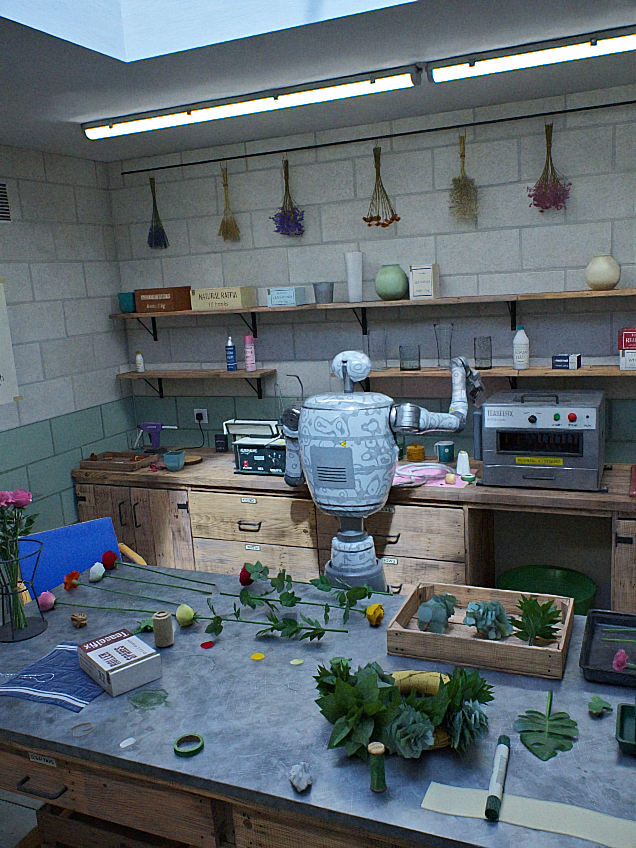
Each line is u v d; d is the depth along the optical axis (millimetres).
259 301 4055
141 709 1695
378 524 3359
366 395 2884
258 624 2076
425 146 3541
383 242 3717
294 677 1789
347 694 1481
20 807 2735
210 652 1936
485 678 1731
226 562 3736
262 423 3648
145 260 4291
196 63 2457
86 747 1567
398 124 3571
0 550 2074
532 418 3069
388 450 2880
